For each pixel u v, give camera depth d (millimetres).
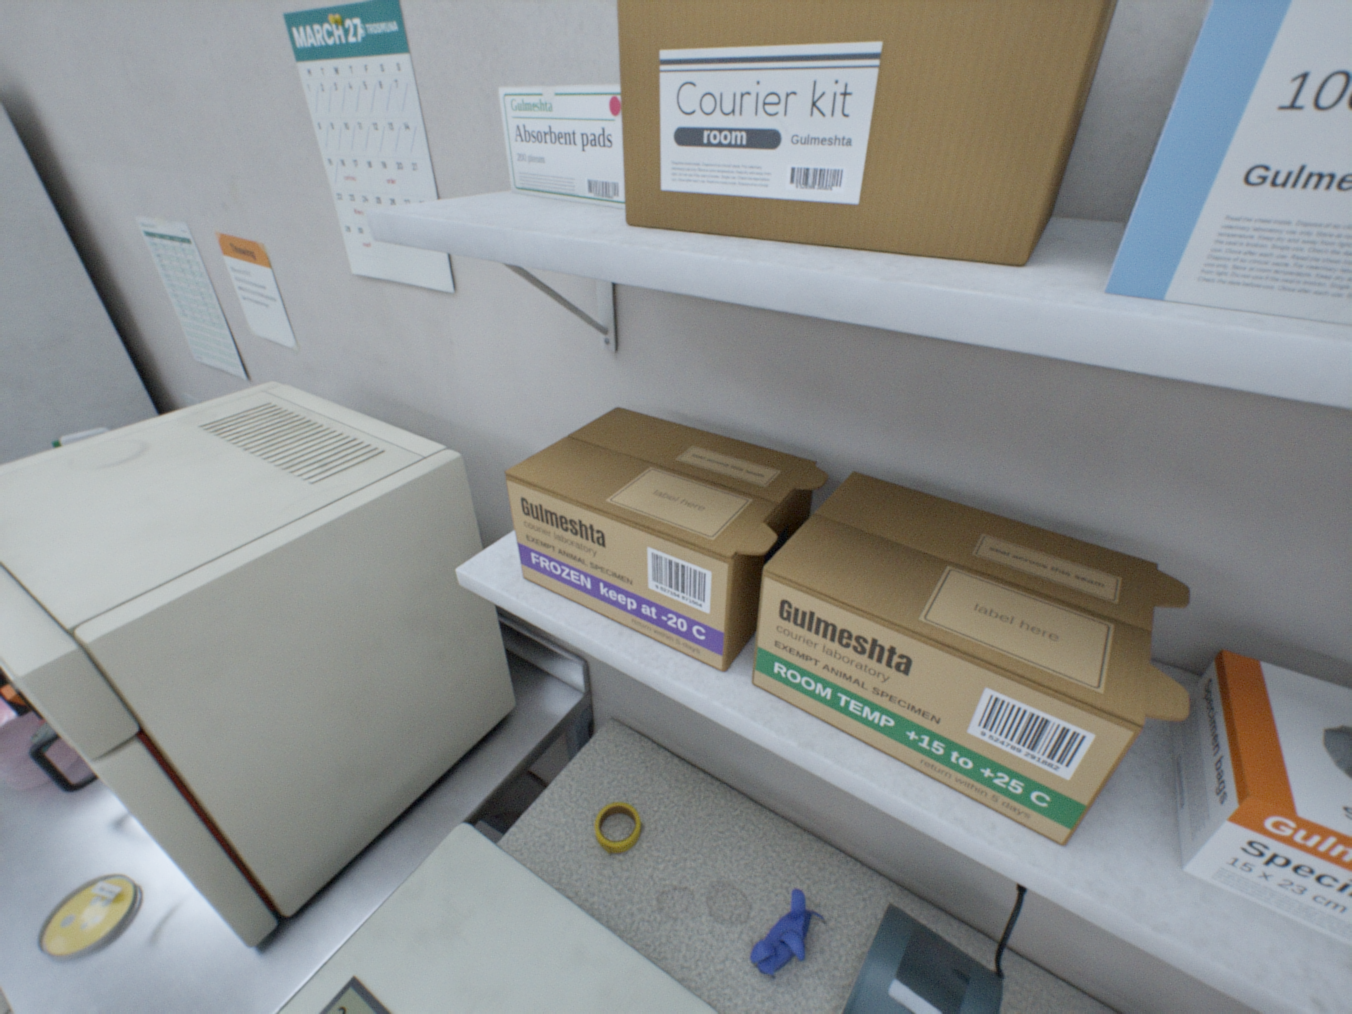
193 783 576
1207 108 198
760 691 464
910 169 275
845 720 426
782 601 409
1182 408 410
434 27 595
